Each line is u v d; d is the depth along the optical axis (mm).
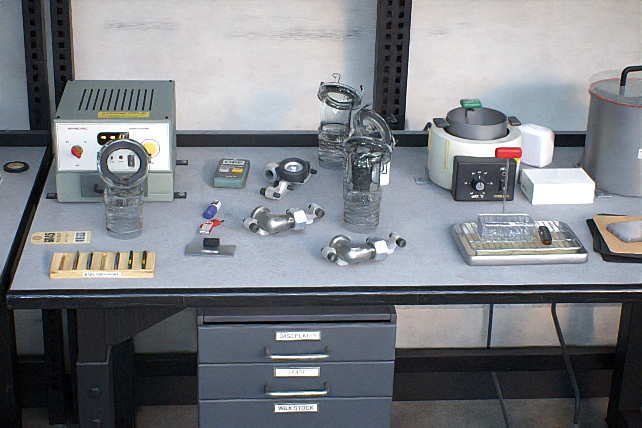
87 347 2243
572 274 2251
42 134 2771
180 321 3167
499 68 2972
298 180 2552
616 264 2297
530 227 2330
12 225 2378
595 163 2628
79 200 2482
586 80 3002
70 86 2613
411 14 2902
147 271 2182
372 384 2269
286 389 2258
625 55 2985
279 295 2154
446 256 2307
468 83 2980
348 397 2278
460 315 3227
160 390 3237
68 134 2425
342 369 2251
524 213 2340
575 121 3041
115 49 2877
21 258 2244
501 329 3254
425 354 3122
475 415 3257
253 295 2151
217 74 2920
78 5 2830
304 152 2801
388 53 2791
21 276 2176
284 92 2951
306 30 2896
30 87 2754
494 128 2559
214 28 2876
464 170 2516
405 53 2794
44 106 2773
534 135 2724
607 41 2967
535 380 3320
